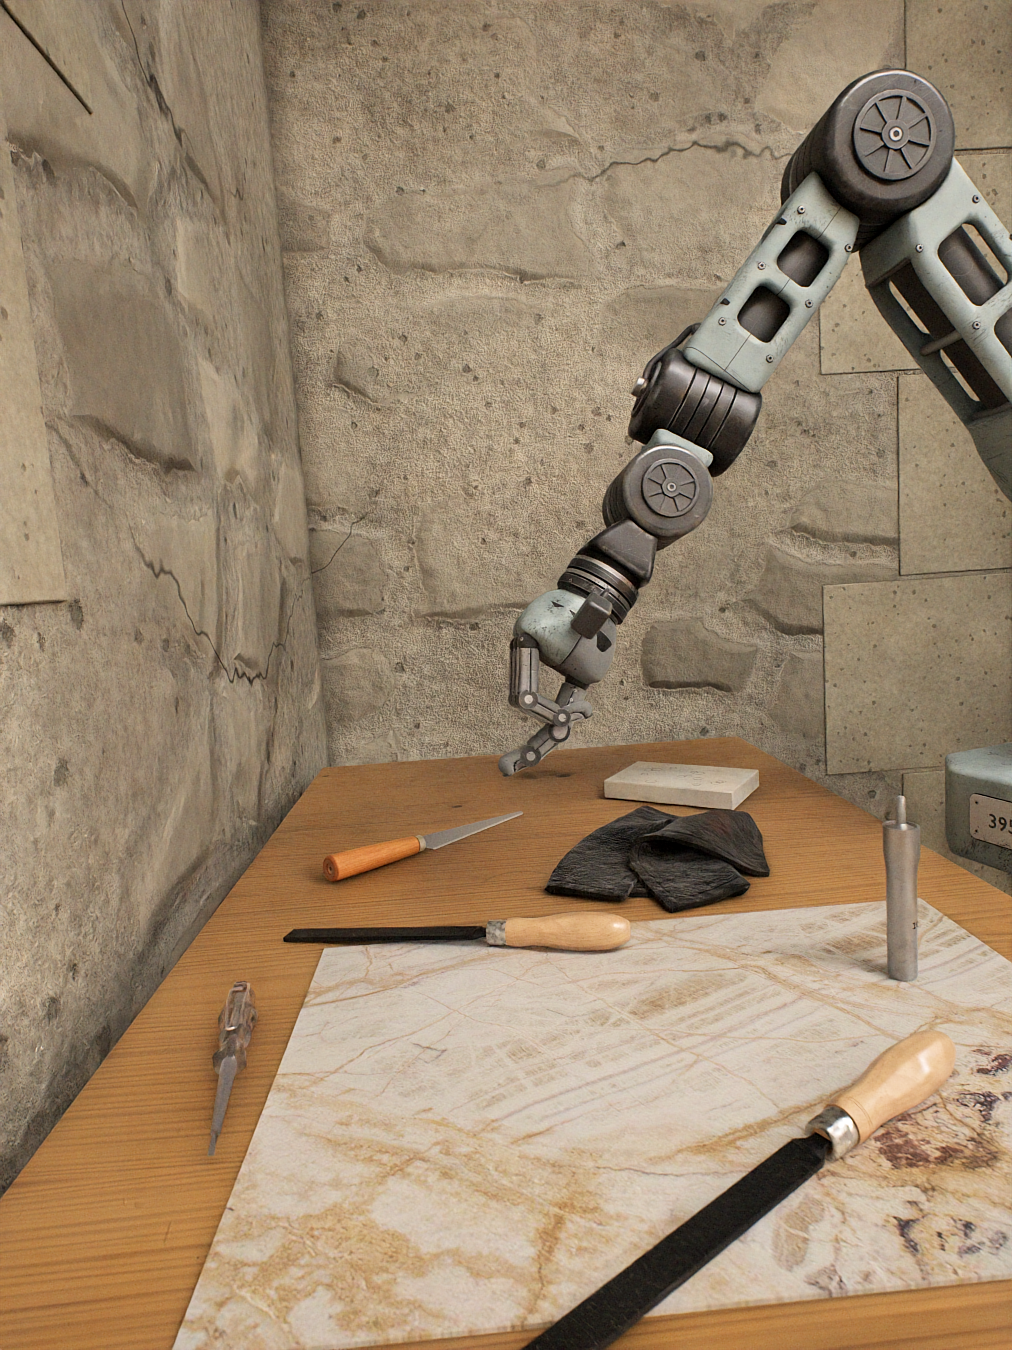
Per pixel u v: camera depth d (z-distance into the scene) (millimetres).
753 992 494
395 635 1409
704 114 1338
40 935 472
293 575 1237
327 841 847
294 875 754
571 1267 308
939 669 1461
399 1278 308
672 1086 410
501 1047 454
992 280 624
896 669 1457
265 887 728
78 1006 509
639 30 1319
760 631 1440
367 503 1382
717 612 1432
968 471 1423
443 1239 325
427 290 1348
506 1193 347
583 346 1370
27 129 524
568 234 1349
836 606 1439
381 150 1320
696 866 680
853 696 1459
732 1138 371
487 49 1311
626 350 1374
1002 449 667
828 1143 349
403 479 1380
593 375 1376
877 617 1444
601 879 672
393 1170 365
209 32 979
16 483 475
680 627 1432
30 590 482
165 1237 338
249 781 922
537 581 1411
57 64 566
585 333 1368
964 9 1337
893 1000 475
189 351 818
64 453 542
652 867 686
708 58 1329
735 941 561
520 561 1406
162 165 777
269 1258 321
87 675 552
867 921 578
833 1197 333
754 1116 384
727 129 1342
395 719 1426
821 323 1382
